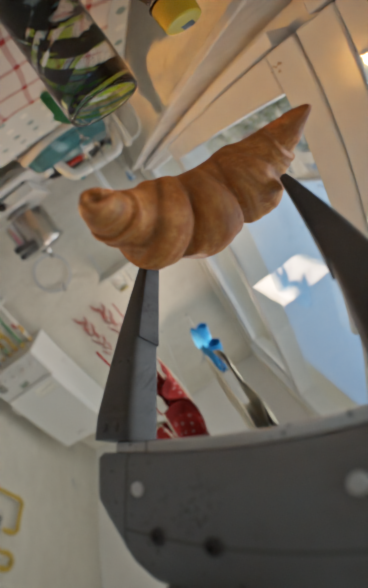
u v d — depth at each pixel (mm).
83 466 1662
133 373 120
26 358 1231
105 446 1943
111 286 1523
